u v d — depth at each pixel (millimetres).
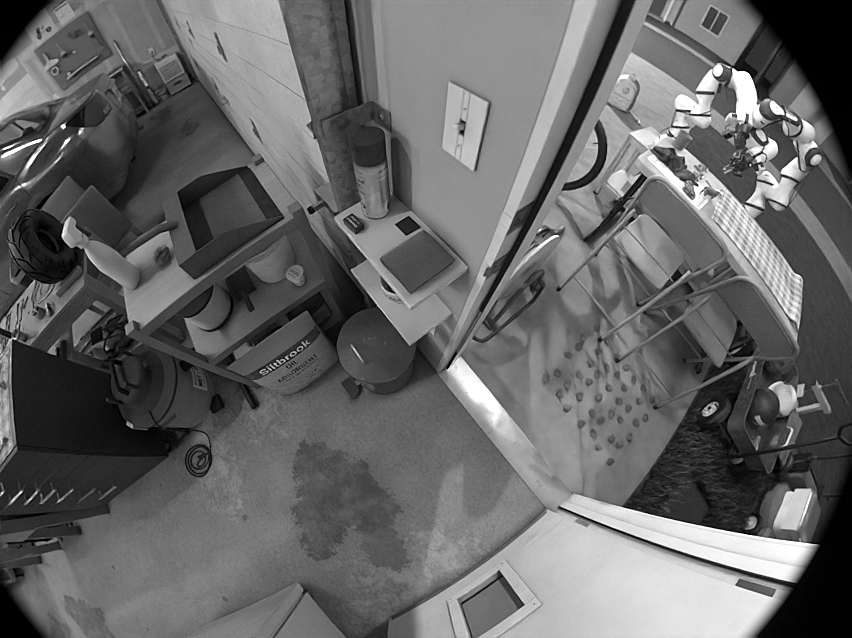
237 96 1293
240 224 755
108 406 963
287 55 503
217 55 1082
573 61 180
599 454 1243
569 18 152
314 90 404
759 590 187
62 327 849
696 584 309
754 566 234
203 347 1006
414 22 275
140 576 992
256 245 741
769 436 882
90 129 1317
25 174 1072
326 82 403
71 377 817
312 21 299
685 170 970
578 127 260
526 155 304
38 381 632
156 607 926
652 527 614
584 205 1829
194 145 2290
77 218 1132
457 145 383
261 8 427
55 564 899
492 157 351
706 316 1037
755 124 601
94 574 939
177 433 1237
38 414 573
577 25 152
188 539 1115
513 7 179
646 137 1345
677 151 1075
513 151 315
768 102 476
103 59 1928
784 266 801
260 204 775
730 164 773
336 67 419
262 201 781
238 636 606
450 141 388
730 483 1033
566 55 181
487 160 362
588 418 1315
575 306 1543
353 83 467
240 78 975
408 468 1275
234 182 826
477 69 268
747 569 244
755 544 274
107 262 576
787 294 742
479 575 978
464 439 1315
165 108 2797
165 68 2541
